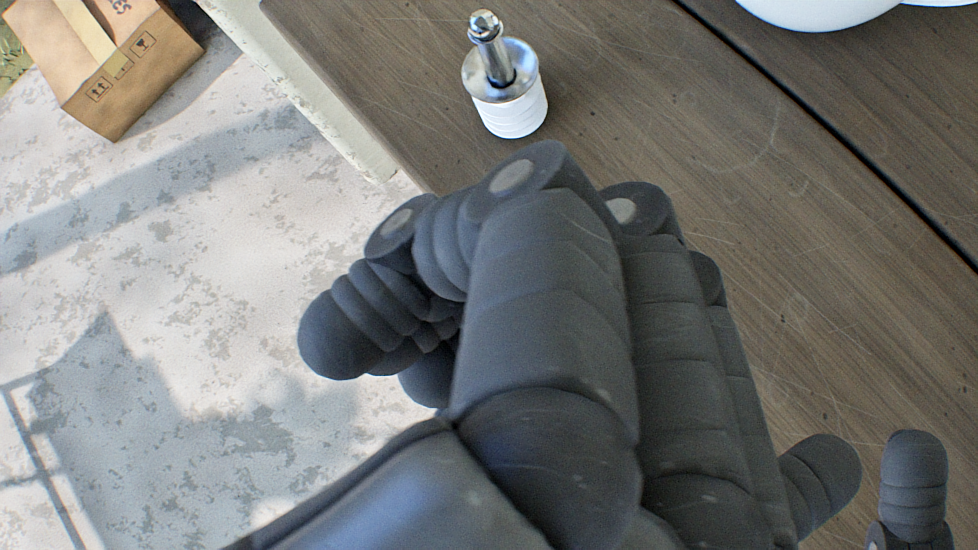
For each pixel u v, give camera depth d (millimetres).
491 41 201
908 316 208
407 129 261
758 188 229
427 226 86
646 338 74
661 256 84
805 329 214
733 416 68
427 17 274
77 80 1235
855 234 218
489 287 63
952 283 207
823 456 119
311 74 706
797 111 233
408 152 259
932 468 136
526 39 262
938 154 219
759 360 215
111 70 1251
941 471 136
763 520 59
